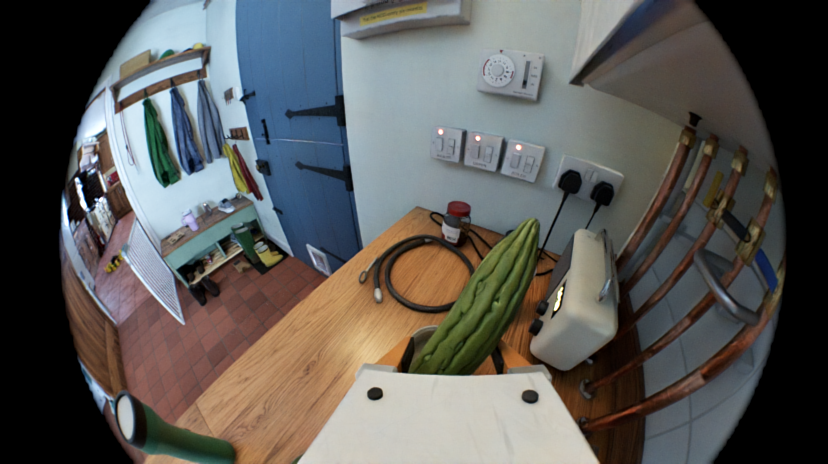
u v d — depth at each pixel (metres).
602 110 0.310
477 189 0.569
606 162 0.360
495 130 0.457
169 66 0.633
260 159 1.151
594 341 0.209
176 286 1.277
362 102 0.584
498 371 0.105
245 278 1.489
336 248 1.194
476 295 0.111
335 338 0.329
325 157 0.812
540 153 0.406
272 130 0.910
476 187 0.567
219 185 1.539
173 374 0.723
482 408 0.057
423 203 0.693
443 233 0.536
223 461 0.122
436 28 0.369
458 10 0.282
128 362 0.561
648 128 0.269
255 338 1.105
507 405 0.057
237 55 0.722
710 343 0.100
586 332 0.213
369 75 0.519
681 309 0.176
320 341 0.321
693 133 0.140
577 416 0.224
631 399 0.189
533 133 0.416
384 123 0.593
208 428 0.161
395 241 0.550
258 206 1.639
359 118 0.625
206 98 1.043
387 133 0.609
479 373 0.295
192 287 1.159
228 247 1.671
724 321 0.088
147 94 0.558
